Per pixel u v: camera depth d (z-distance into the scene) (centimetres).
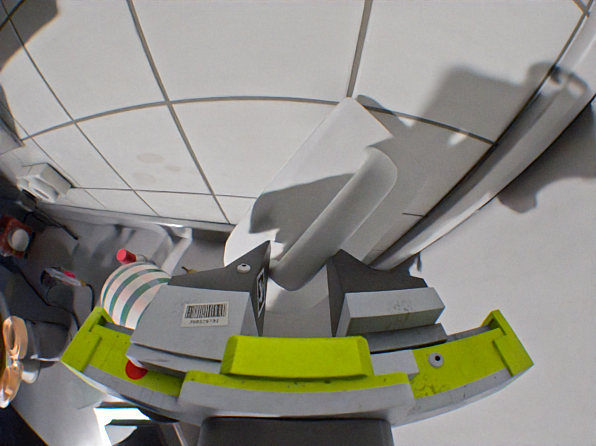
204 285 8.1
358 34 9.8
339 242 10.8
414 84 12.1
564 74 5.5
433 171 19.7
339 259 10.6
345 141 12.9
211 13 8.8
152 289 24.3
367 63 11.4
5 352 14.3
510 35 6.2
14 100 9.6
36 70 8.2
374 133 12.8
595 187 6.8
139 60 11.0
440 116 13.8
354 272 9.2
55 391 22.2
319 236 10.7
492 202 20.9
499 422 11.0
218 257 40.2
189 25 9.3
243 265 9.4
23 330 17.1
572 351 6.8
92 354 5.1
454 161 17.8
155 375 5.2
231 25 9.7
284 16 9.2
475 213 24.0
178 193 29.0
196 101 15.3
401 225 31.1
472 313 22.0
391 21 8.5
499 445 9.1
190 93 14.4
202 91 14.3
